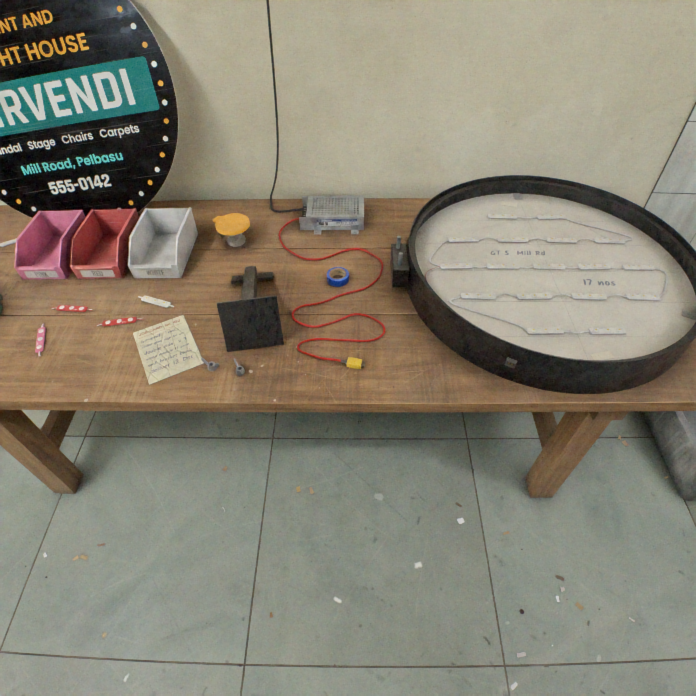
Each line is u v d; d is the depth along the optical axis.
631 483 1.231
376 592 1.065
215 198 1.290
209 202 1.248
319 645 0.995
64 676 0.951
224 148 1.180
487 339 0.807
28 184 1.113
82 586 1.073
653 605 1.031
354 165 1.214
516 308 0.909
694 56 0.994
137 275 1.037
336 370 0.863
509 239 1.049
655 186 1.237
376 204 1.230
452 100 1.086
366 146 1.175
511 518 1.176
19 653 0.978
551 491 1.180
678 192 1.247
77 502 1.211
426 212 1.065
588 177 1.228
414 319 0.948
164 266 1.010
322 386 0.839
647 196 1.266
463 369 0.861
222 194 1.280
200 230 1.162
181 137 1.158
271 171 1.228
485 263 1.001
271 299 0.852
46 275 1.037
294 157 1.198
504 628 1.011
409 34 0.982
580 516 1.175
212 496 1.223
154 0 0.933
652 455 1.285
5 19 0.919
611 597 1.046
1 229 1.185
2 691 0.929
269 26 0.929
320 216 1.129
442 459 1.288
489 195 1.182
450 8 0.943
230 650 0.988
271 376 0.855
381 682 0.948
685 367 0.858
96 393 0.832
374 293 1.000
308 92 1.076
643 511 1.179
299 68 1.036
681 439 1.201
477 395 0.822
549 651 0.978
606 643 0.984
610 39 0.977
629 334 0.860
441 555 1.118
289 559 1.116
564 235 1.067
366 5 0.942
